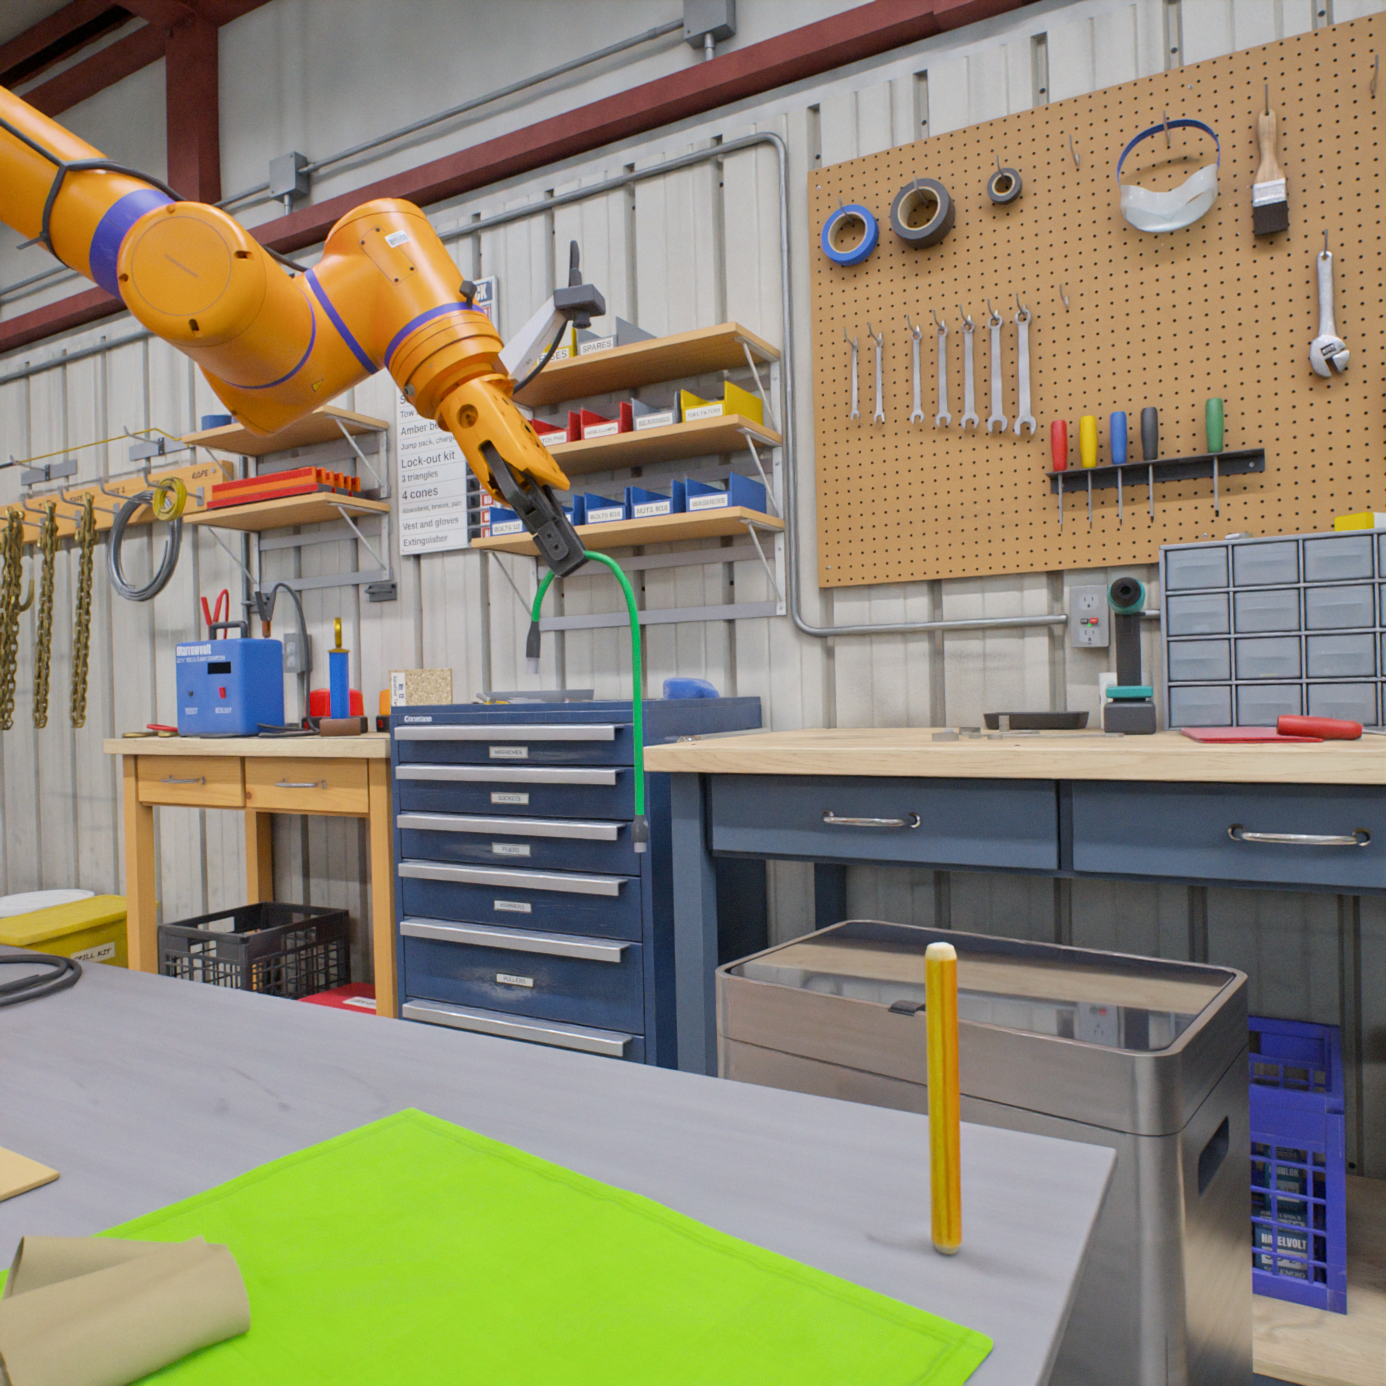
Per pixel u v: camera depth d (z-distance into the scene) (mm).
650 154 2336
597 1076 497
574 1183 383
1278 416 1718
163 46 3157
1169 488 1801
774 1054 842
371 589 2704
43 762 3572
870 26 2015
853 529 2087
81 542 3169
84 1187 392
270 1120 453
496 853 1969
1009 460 1934
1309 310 1693
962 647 2008
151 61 3230
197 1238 327
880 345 2035
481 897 1992
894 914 2083
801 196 2158
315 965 2913
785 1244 341
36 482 3570
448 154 2650
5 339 3561
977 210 1956
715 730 2020
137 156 3277
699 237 2278
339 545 2841
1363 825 1169
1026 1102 710
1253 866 1224
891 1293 312
